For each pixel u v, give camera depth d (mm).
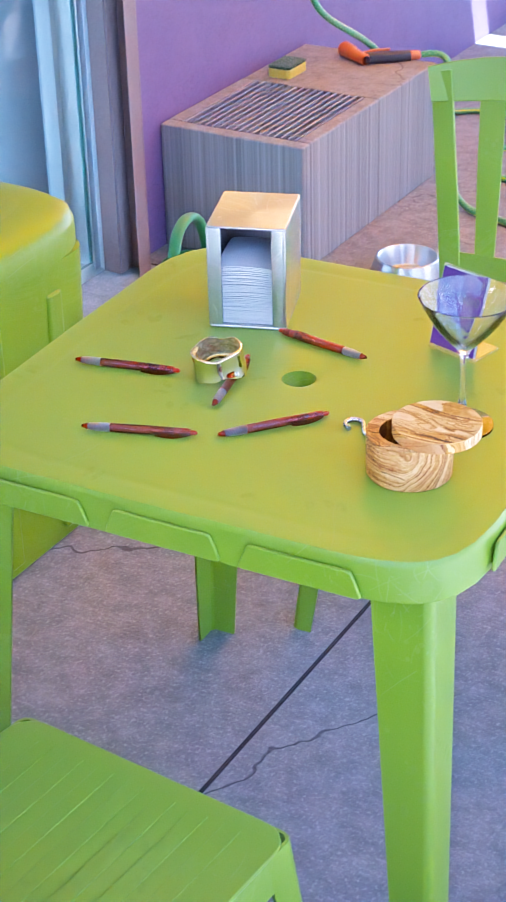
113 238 4161
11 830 1851
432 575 1805
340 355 2219
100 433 2055
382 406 2097
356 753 2621
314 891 2370
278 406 2103
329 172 4168
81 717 2712
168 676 2799
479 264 2926
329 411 2089
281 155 4055
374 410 2088
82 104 4005
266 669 2809
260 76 4496
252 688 2766
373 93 4353
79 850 1822
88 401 2126
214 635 2894
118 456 2006
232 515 1887
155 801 1884
